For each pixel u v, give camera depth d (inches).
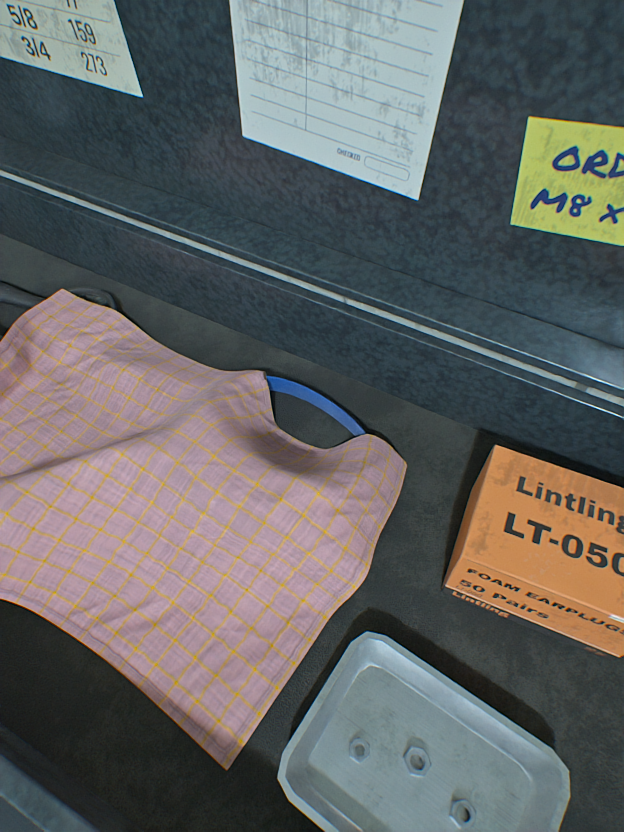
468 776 14.55
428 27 13.23
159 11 16.47
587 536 15.41
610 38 11.70
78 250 25.65
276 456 18.94
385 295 19.51
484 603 16.81
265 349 23.46
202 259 21.72
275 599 17.10
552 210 15.32
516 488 16.28
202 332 24.04
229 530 16.36
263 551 16.55
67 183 23.60
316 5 14.10
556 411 18.41
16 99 23.04
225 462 16.68
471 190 16.08
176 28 16.65
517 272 17.56
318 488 16.61
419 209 17.49
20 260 26.87
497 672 16.14
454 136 15.05
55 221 24.84
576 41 12.03
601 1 11.29
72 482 16.84
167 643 16.60
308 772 14.62
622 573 14.80
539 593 14.90
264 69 16.26
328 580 16.51
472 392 19.71
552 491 16.22
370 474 18.10
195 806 14.34
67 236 25.25
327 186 18.58
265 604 17.08
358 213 18.85
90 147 23.14
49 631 16.87
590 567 14.90
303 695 15.82
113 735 15.27
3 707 15.68
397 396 21.94
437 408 21.28
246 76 16.75
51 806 11.60
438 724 15.24
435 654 16.44
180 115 19.30
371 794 14.33
